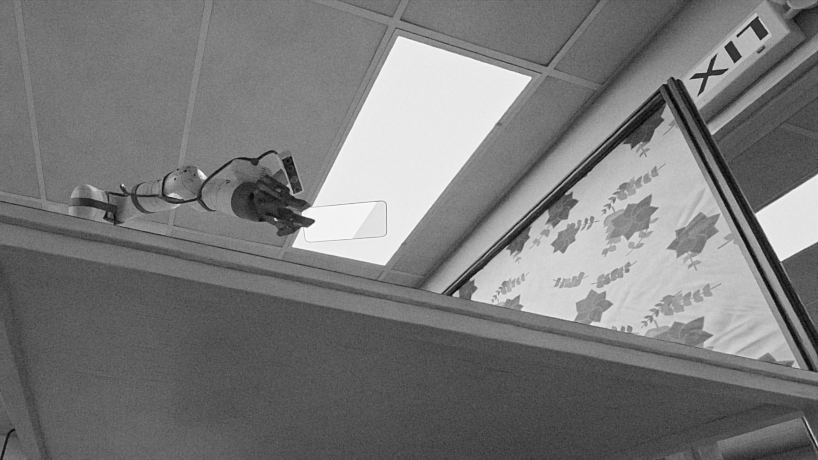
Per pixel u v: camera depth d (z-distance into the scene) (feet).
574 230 4.836
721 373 2.607
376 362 2.686
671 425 3.370
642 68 6.103
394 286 2.173
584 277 4.631
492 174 7.844
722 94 4.980
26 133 7.397
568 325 2.382
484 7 5.775
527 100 6.771
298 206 3.011
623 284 4.240
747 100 4.861
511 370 2.730
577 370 2.712
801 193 8.754
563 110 6.877
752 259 3.274
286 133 7.286
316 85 6.641
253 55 6.314
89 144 7.532
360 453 4.051
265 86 6.666
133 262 1.893
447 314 2.238
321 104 6.879
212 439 3.840
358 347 2.549
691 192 3.829
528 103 6.805
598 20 5.874
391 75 6.506
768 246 3.269
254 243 9.374
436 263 9.765
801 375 2.741
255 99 6.831
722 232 3.571
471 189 8.118
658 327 3.892
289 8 5.833
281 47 6.220
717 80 4.999
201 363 2.744
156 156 7.697
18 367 2.670
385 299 2.178
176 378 2.917
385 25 5.986
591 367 2.473
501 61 6.304
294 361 2.698
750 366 2.646
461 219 8.705
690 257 3.752
